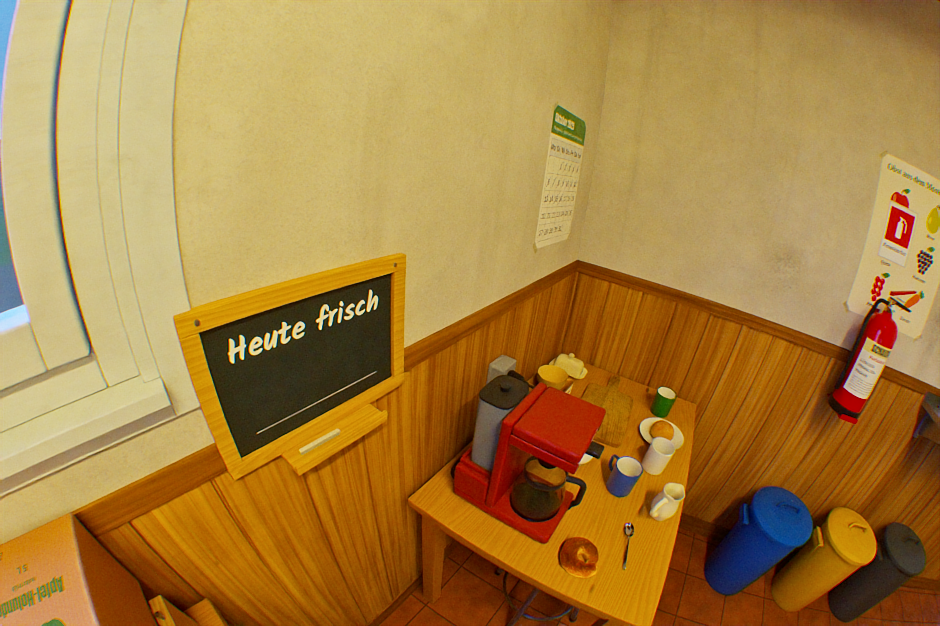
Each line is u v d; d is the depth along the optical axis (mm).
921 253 569
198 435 319
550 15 680
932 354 571
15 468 96
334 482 559
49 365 155
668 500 699
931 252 537
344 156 404
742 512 1021
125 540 219
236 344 342
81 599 86
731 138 939
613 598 538
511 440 630
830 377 887
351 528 637
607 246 1319
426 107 488
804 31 632
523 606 884
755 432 1111
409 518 854
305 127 343
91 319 201
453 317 742
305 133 346
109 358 223
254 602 419
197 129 241
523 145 768
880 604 520
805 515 845
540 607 1042
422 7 400
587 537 695
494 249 802
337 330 474
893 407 705
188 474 304
